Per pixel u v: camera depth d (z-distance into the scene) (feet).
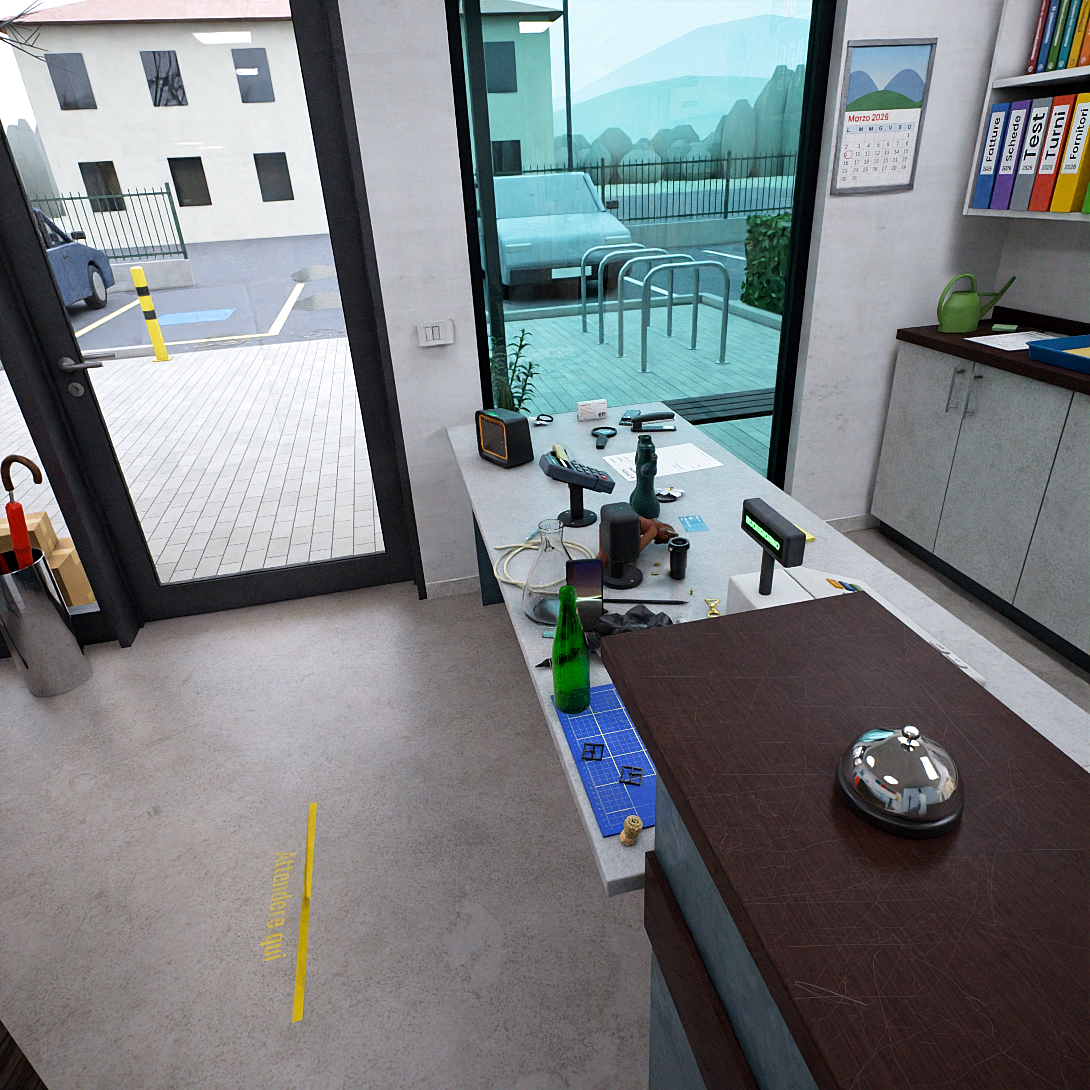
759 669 2.207
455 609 9.392
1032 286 8.956
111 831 6.412
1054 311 8.715
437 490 9.015
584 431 7.946
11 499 7.283
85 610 8.961
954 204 8.884
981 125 8.172
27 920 5.663
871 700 2.056
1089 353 7.532
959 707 2.011
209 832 6.344
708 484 6.465
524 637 4.493
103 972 5.250
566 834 6.123
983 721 1.957
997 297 8.933
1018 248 9.069
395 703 7.771
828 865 1.587
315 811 6.490
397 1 6.771
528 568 5.271
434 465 8.862
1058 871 1.544
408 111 7.176
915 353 9.117
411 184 7.464
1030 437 7.646
